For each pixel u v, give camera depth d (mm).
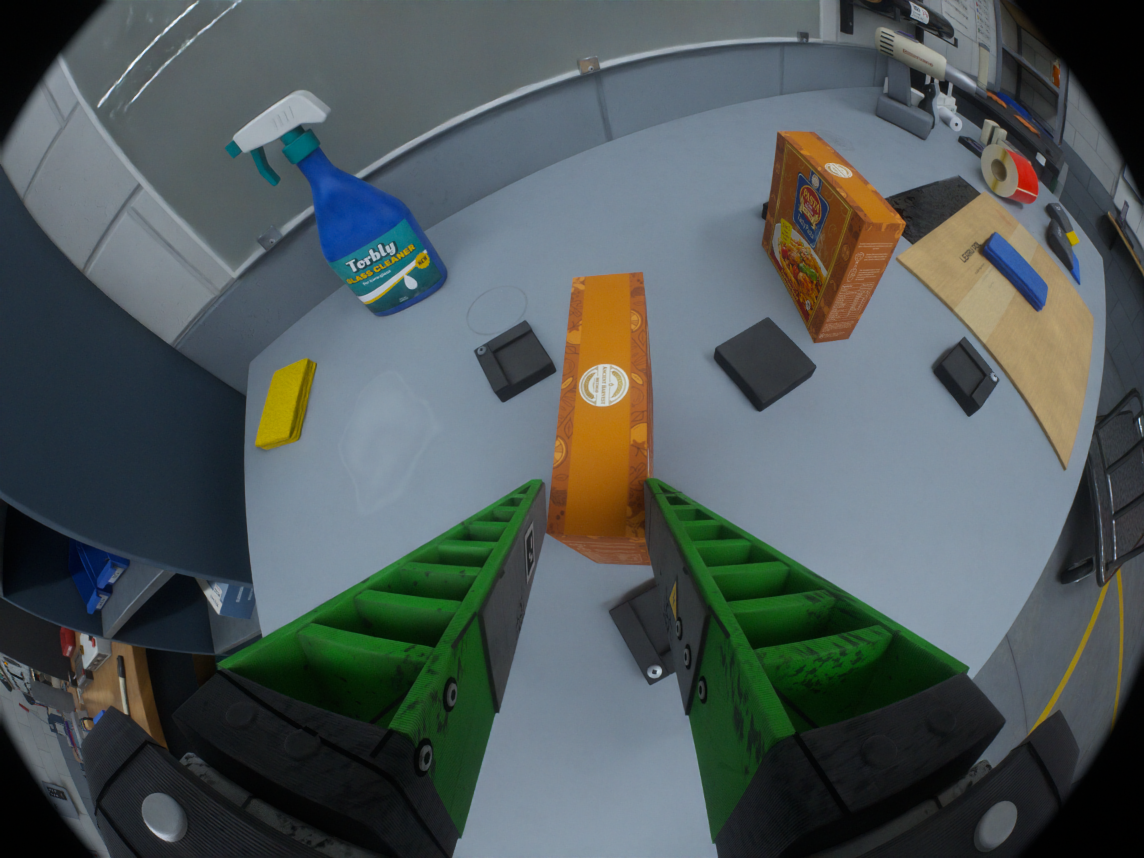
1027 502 164
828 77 459
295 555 319
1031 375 192
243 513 416
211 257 344
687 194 390
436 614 59
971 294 244
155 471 294
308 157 240
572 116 435
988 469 191
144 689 313
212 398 442
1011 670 512
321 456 360
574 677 226
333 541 314
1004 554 161
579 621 241
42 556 191
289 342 469
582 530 139
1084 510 526
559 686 226
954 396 221
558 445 155
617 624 217
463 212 480
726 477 256
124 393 274
